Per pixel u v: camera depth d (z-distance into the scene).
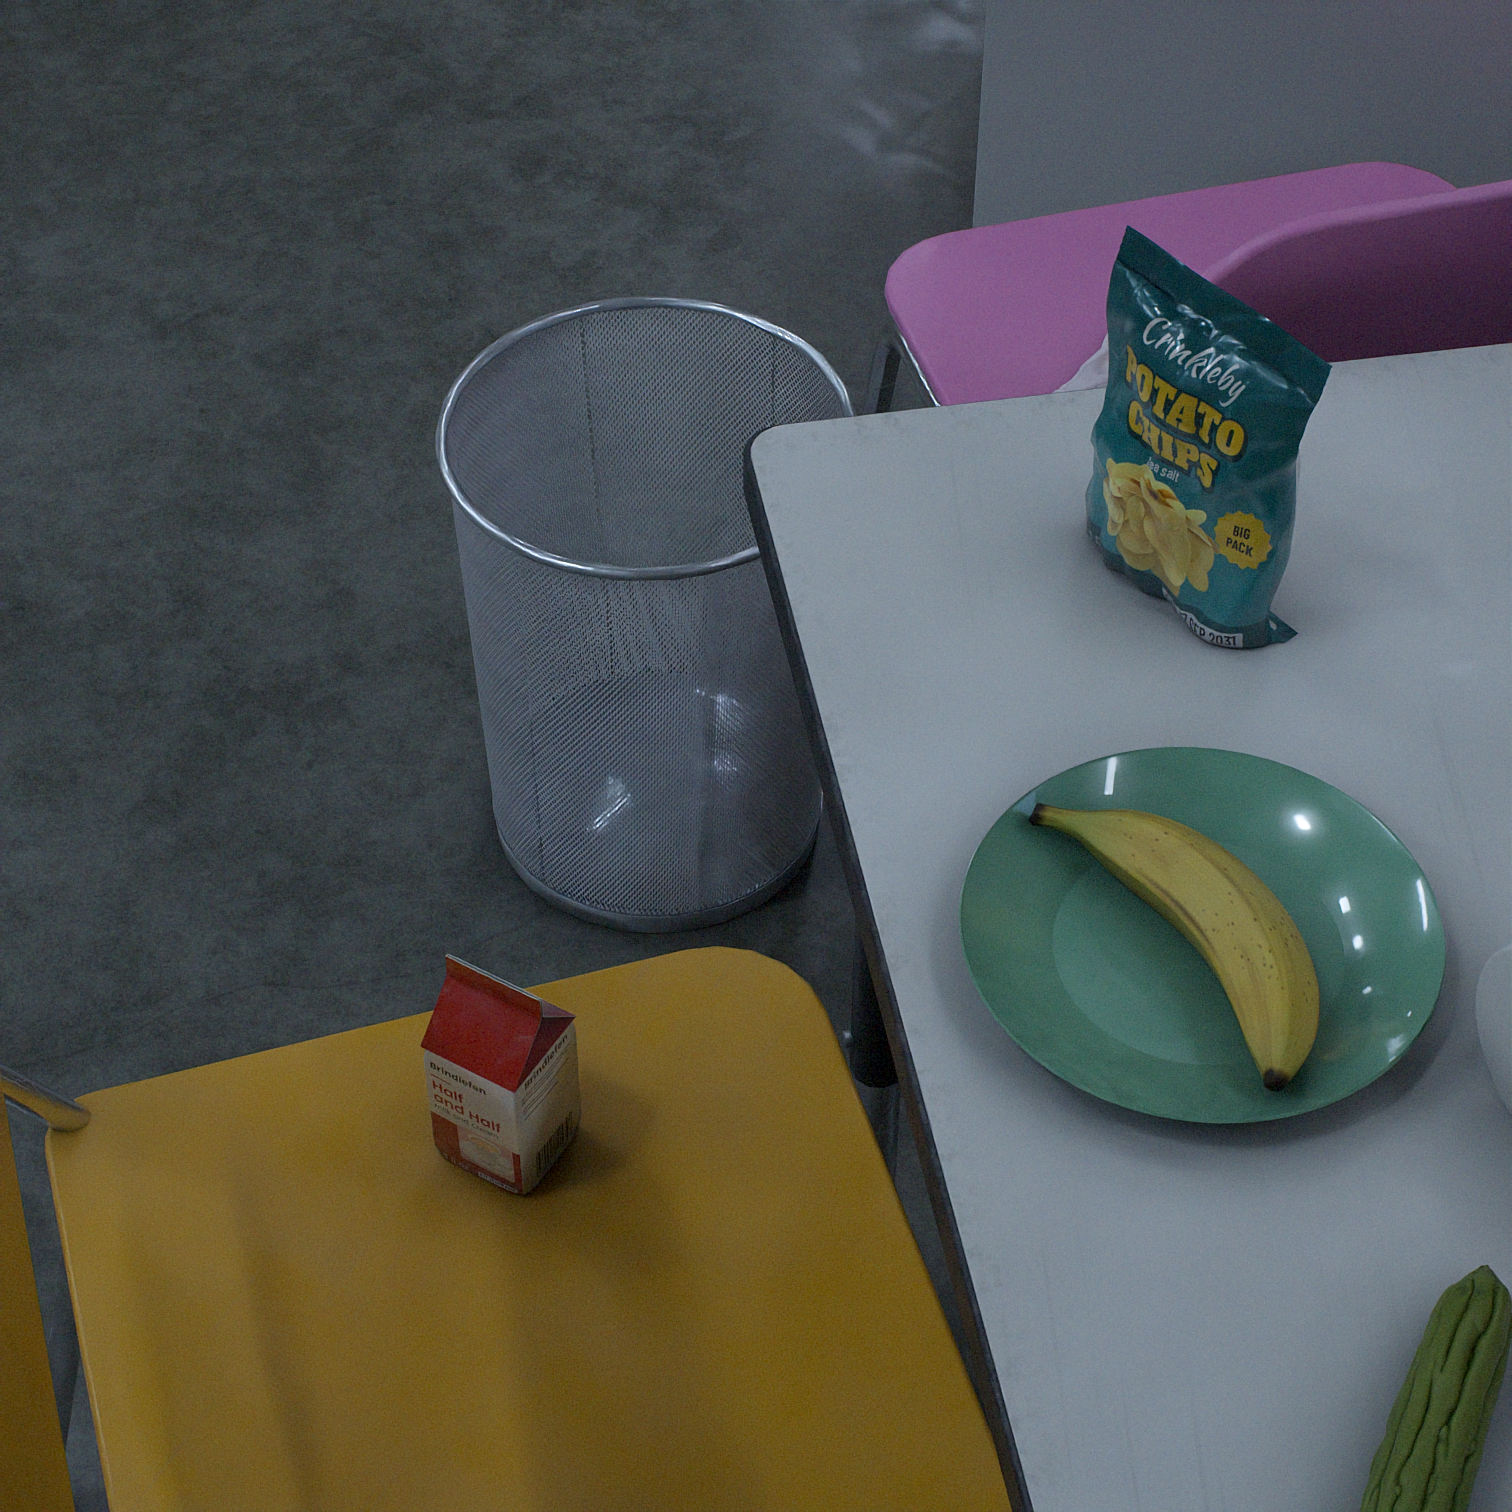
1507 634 1.424
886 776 1.364
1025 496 1.486
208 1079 1.612
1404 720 1.387
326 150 2.893
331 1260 1.537
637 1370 1.495
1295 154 2.312
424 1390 1.487
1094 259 2.068
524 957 2.242
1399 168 2.138
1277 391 1.319
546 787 2.169
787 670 2.102
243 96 2.952
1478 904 1.315
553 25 3.029
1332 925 1.301
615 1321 1.514
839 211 2.828
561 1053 1.525
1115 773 1.342
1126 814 1.299
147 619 2.474
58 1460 1.305
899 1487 1.452
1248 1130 1.236
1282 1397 1.154
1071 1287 1.187
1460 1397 1.113
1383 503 1.483
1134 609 1.434
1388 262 1.577
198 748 2.380
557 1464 1.460
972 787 1.360
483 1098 1.511
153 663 2.441
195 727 2.395
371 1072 1.615
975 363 1.995
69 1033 2.195
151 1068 2.174
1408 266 1.585
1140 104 2.369
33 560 2.521
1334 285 1.581
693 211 2.828
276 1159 1.578
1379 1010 1.261
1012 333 2.016
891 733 1.382
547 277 2.764
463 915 2.269
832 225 2.814
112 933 2.257
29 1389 1.296
